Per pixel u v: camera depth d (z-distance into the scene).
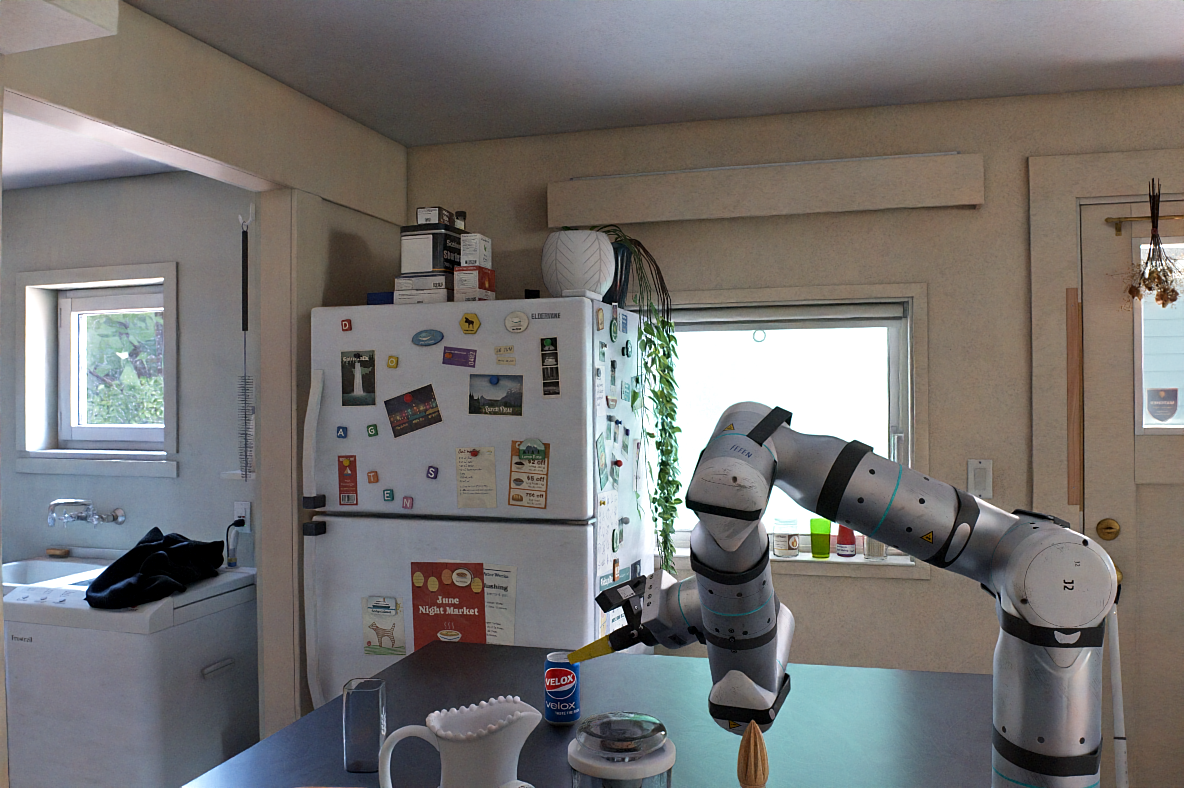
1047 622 1.061
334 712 1.723
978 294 2.720
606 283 2.555
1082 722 1.069
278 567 2.626
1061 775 1.067
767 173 2.797
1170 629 2.582
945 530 1.160
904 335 2.882
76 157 3.290
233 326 3.450
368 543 2.409
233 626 2.871
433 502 2.357
